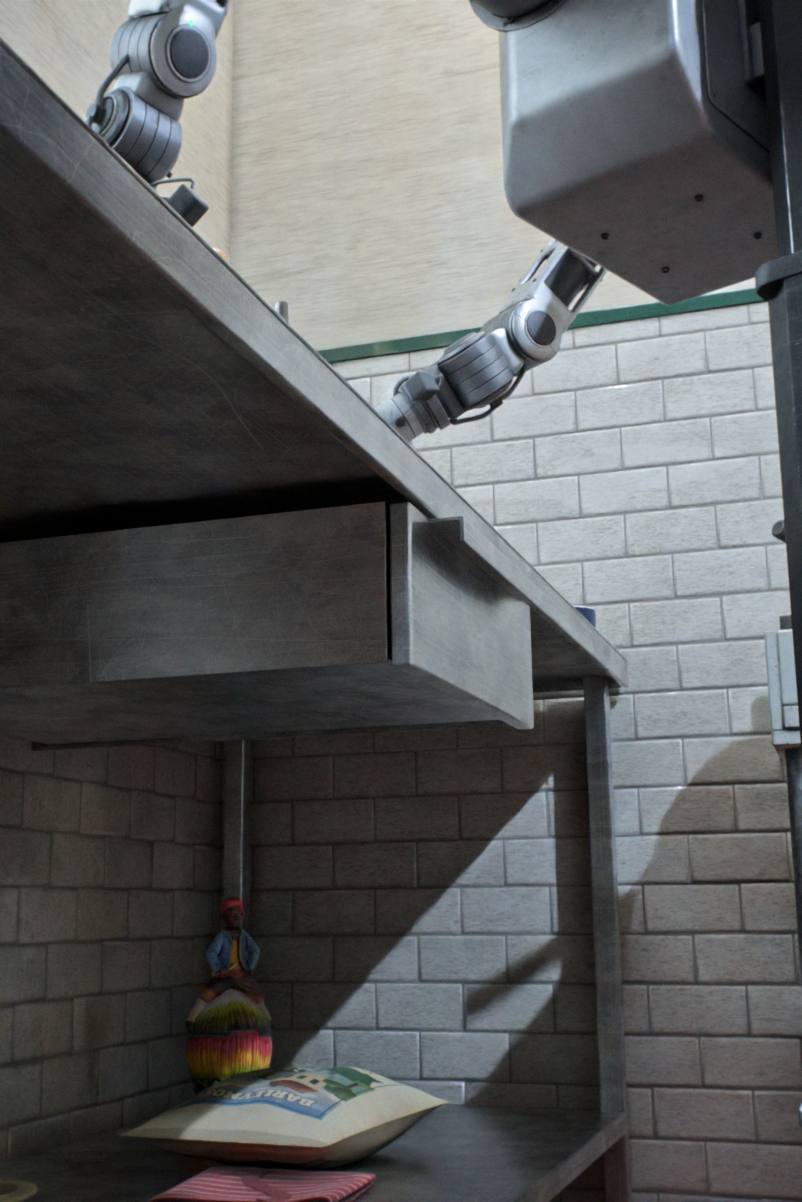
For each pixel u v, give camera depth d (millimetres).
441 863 2391
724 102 1016
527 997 2299
